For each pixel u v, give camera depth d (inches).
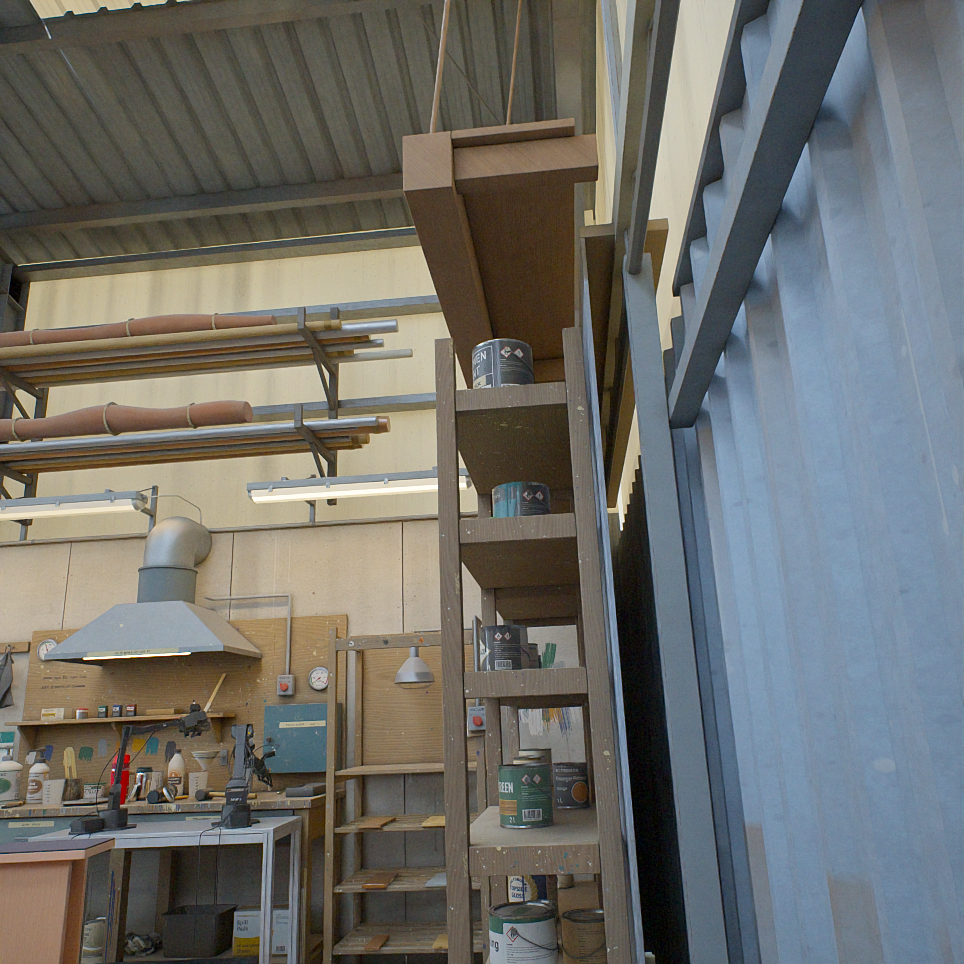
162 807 153.94
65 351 189.50
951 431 28.08
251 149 199.54
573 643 178.17
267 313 213.23
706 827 62.66
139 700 183.62
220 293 223.68
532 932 79.01
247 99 188.22
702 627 81.33
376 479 173.27
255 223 221.10
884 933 34.58
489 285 102.42
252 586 189.43
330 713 157.17
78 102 186.88
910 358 31.00
